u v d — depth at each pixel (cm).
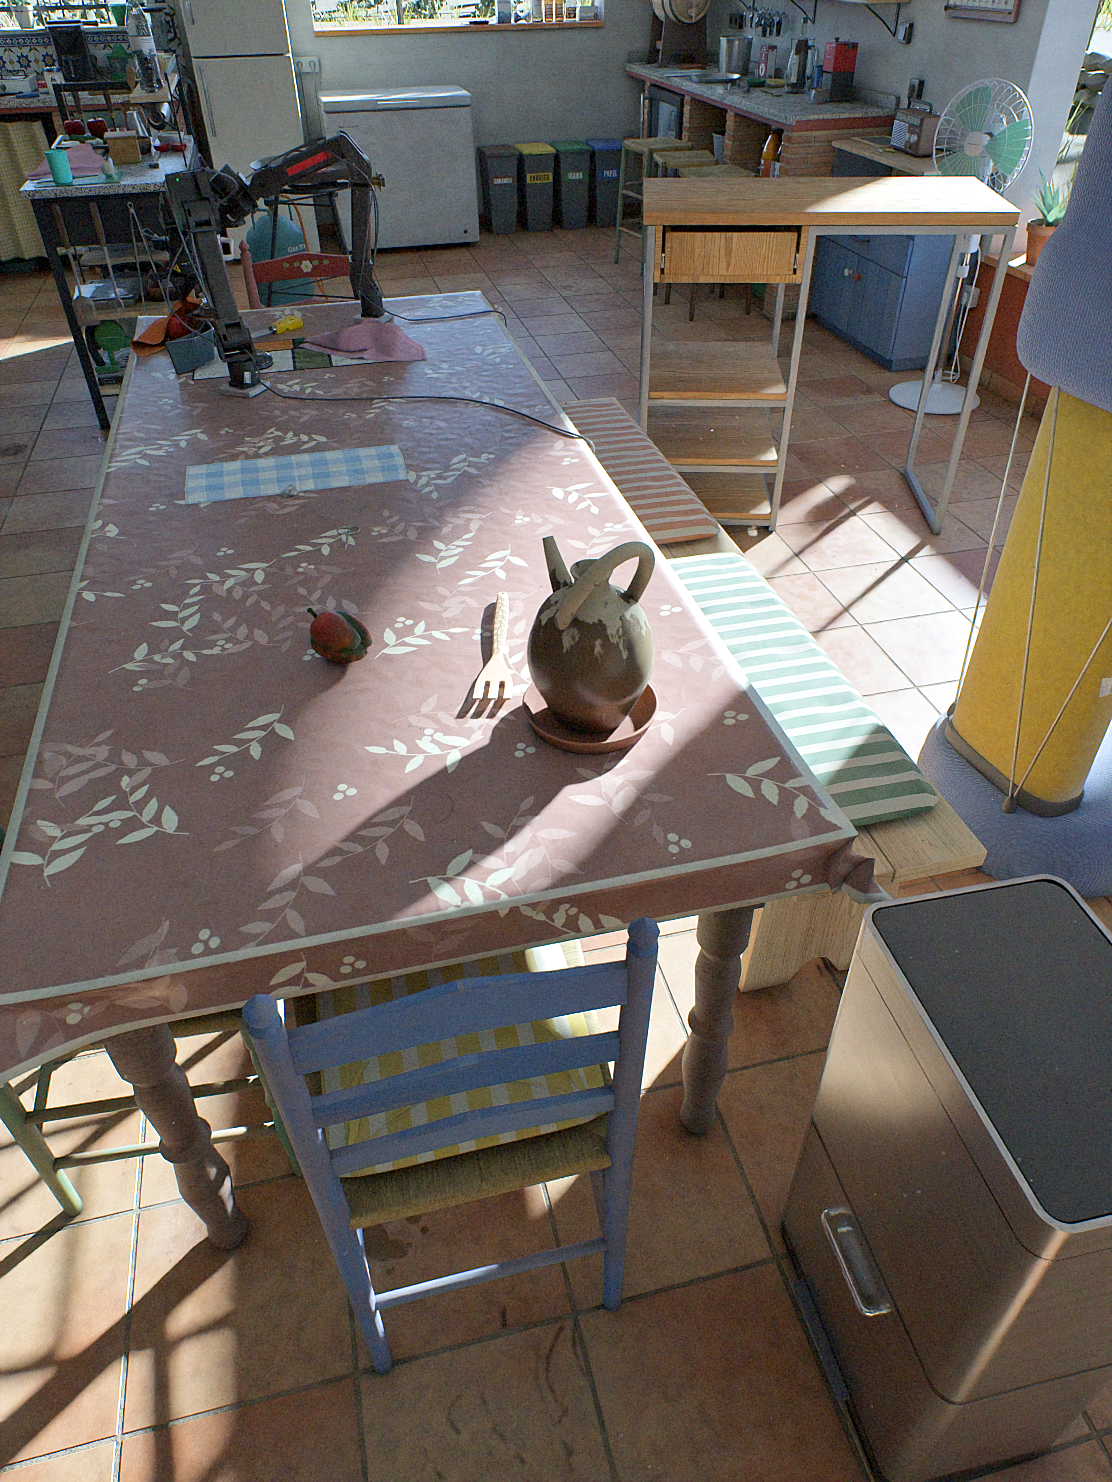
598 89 670.8
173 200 224.2
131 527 185.3
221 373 250.6
